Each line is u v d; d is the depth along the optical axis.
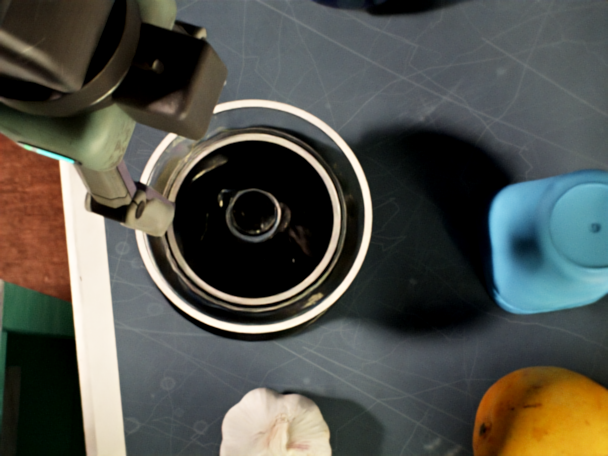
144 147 0.689
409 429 0.680
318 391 0.681
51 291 1.541
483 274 0.685
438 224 0.688
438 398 0.681
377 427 0.680
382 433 0.680
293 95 0.693
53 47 0.314
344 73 0.694
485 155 0.692
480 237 0.679
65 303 1.169
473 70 0.695
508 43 0.696
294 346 0.682
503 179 0.691
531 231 0.595
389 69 0.694
